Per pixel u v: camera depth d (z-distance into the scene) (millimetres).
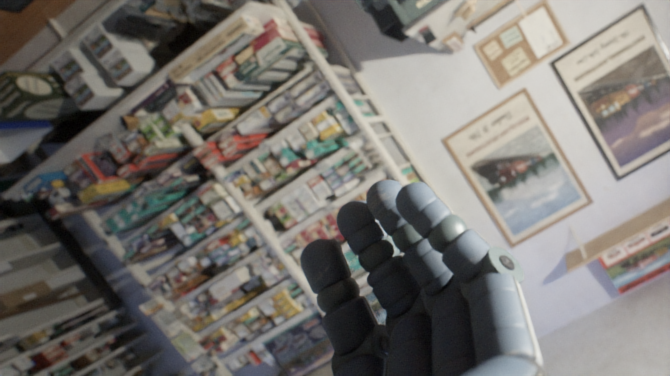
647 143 1929
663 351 1586
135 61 1520
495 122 1949
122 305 2322
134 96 1505
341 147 1913
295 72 1812
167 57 1879
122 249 1912
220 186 1781
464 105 1946
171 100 1579
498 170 2003
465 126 1952
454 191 2047
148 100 1535
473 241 101
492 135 1965
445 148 1999
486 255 100
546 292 2145
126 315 2336
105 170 1715
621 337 1811
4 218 2199
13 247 2171
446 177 2033
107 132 1617
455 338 95
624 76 1866
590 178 1990
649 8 1799
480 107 1943
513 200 2033
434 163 2020
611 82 1875
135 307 2320
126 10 1446
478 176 2016
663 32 1818
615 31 1824
